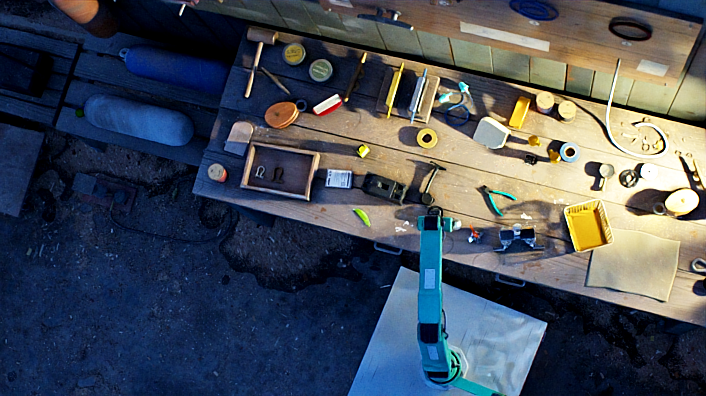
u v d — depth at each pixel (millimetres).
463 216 3741
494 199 3735
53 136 5001
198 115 4443
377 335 3819
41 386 4771
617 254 3626
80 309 4811
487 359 3740
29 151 4866
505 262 3686
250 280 4709
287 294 4670
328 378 4569
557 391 4404
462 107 3818
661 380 4344
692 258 3585
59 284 4852
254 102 3949
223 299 4712
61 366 4774
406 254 4617
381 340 3813
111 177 4911
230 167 3915
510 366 3722
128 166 4900
